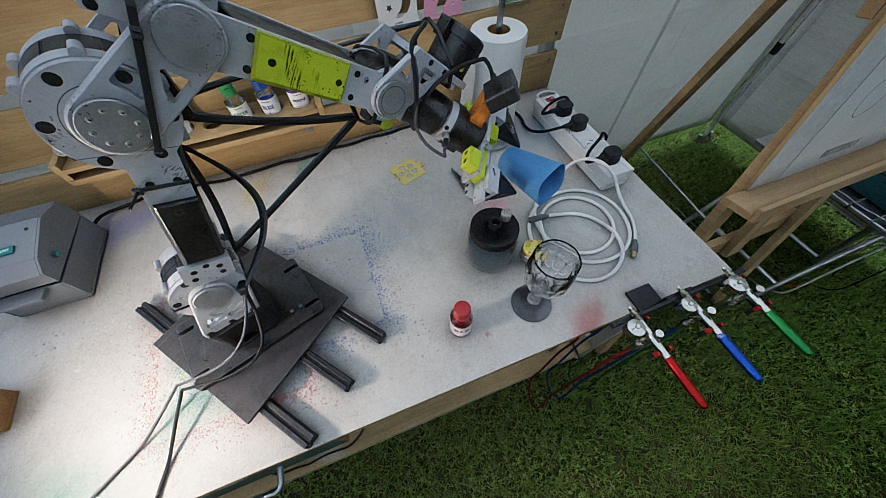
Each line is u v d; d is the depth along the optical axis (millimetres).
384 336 526
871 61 474
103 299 586
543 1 703
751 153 1794
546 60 828
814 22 1334
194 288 372
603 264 593
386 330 538
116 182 681
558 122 747
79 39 215
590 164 688
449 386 488
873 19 451
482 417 1126
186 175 284
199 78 237
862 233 991
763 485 1004
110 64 204
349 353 519
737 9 1206
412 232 645
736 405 1124
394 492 1020
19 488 435
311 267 608
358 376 500
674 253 600
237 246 448
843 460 1025
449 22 365
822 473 1016
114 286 600
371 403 478
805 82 1417
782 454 1039
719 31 1265
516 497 1008
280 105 635
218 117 325
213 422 471
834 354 1184
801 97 1444
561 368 1211
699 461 1044
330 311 531
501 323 538
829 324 1269
